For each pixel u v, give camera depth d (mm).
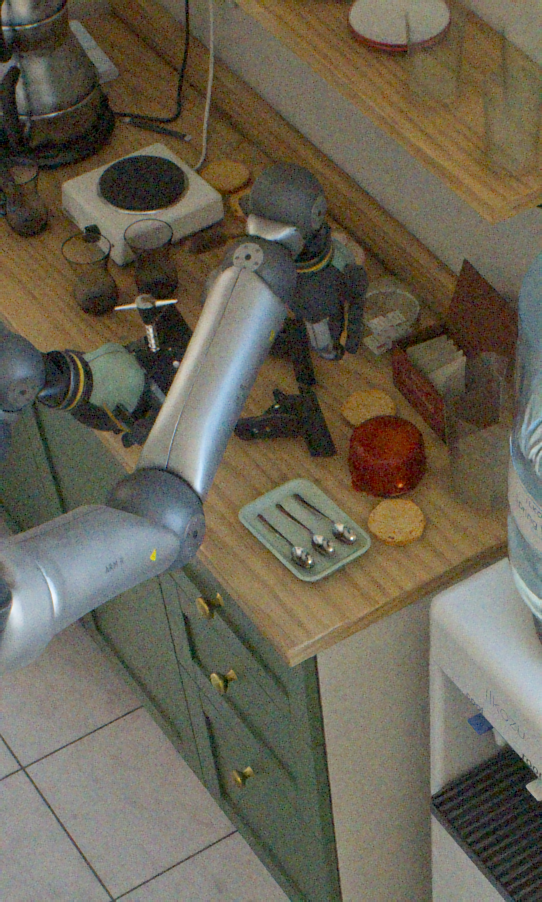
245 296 1512
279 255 1528
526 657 1628
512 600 1672
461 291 1914
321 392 1979
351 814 2113
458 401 1879
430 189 1971
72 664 2850
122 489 1466
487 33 1683
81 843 2637
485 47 1668
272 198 1525
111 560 1368
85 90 2187
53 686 2821
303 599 1787
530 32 1642
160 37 2359
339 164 2140
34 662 2851
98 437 2054
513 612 1662
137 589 2328
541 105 1611
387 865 2285
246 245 1524
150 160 2141
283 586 1798
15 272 2102
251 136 2266
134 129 2284
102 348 1608
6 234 2146
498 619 1657
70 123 2194
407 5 1691
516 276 1904
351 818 2120
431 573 1811
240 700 2145
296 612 1776
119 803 2683
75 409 1598
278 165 1536
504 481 1895
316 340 1719
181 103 2322
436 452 1921
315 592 1793
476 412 1912
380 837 2210
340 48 1664
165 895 2583
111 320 2050
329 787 2036
